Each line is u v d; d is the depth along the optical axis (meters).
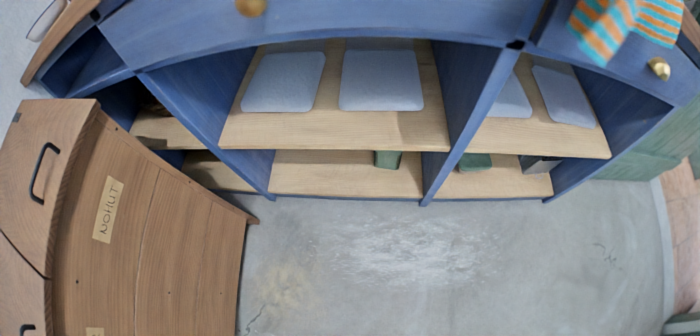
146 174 0.354
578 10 0.123
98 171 0.238
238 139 0.532
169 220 0.414
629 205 0.760
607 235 0.723
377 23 0.221
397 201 0.881
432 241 0.809
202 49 0.245
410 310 0.711
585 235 0.744
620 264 0.647
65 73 0.286
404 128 0.519
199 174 0.872
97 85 0.282
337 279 0.771
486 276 0.737
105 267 0.228
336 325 0.701
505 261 0.752
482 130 0.508
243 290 0.756
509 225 0.808
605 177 0.803
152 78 0.303
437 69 0.589
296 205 0.893
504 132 0.503
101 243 0.230
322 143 0.513
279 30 0.229
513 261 0.748
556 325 0.606
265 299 0.743
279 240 0.837
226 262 0.627
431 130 0.513
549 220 0.797
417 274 0.764
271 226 0.861
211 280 0.541
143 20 0.182
